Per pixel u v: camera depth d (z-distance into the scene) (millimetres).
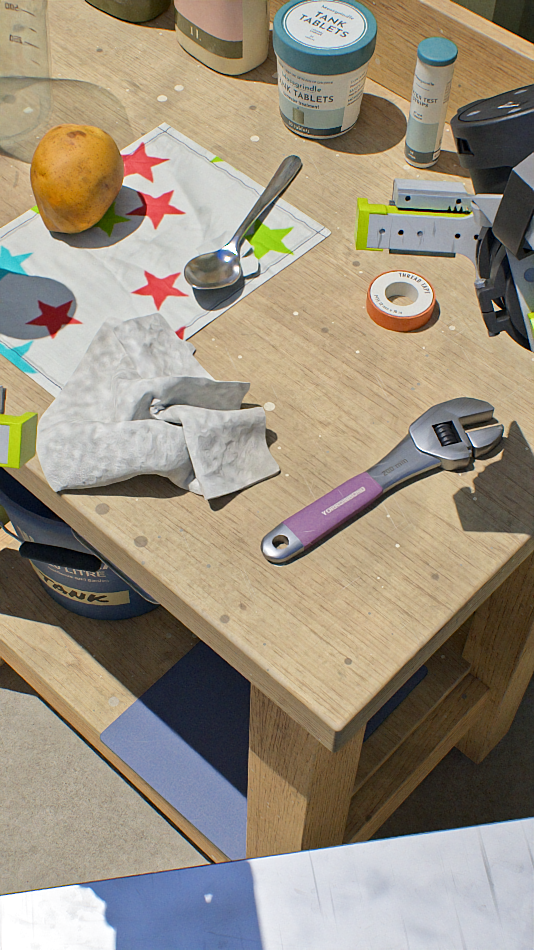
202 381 864
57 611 1531
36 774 1636
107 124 1085
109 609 1492
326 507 837
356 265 990
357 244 661
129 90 1114
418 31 1056
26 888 1548
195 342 937
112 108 1099
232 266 979
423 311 941
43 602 1538
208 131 1083
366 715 783
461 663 1502
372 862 779
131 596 1470
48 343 931
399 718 1457
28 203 1023
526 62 996
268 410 899
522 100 548
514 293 570
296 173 1053
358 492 844
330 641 789
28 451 590
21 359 921
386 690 784
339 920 758
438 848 786
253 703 980
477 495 859
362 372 923
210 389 871
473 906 765
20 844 1580
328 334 945
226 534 835
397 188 666
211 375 918
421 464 861
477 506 854
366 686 771
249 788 1122
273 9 1167
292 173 1047
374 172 1056
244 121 1092
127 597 1468
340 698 766
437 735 1465
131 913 757
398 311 940
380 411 901
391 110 1106
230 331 944
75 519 861
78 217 970
